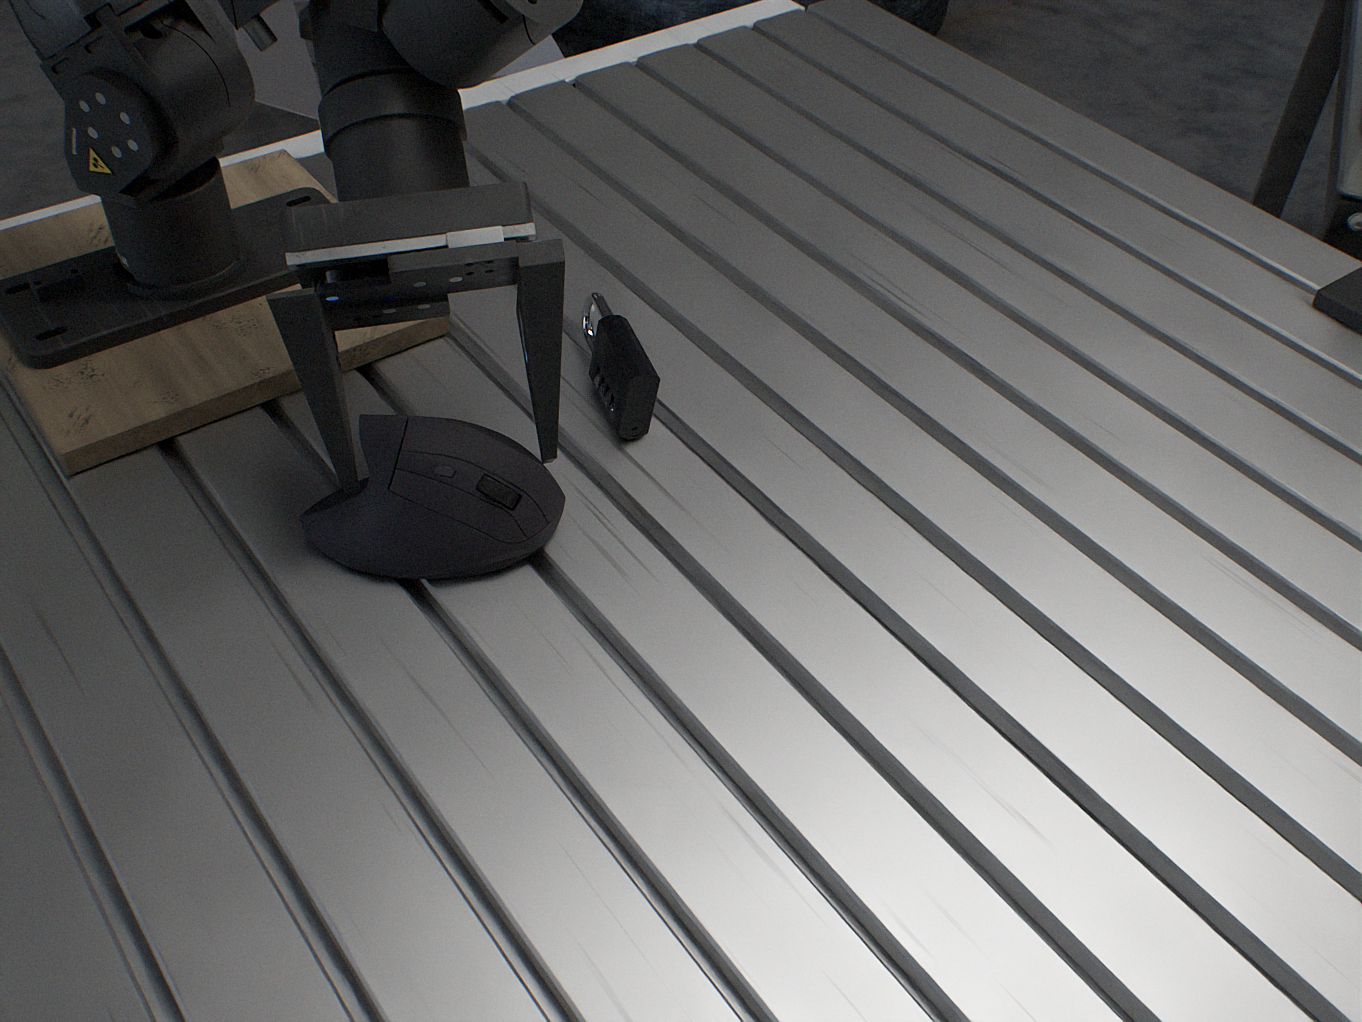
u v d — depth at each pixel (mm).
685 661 582
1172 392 725
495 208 557
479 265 554
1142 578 626
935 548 636
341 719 555
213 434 680
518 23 524
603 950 485
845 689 573
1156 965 487
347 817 522
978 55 2907
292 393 705
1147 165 897
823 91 961
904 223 839
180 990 471
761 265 802
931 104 951
